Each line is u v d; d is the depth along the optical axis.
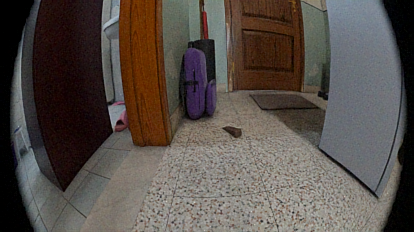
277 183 0.389
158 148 0.623
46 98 0.208
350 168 0.281
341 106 0.336
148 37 0.486
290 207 0.295
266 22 1.272
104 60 1.281
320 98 1.246
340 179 0.294
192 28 1.335
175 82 0.824
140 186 0.408
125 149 0.611
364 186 0.187
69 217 0.186
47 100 0.216
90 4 0.392
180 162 0.533
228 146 0.616
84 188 0.331
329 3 0.259
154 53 0.508
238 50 1.396
